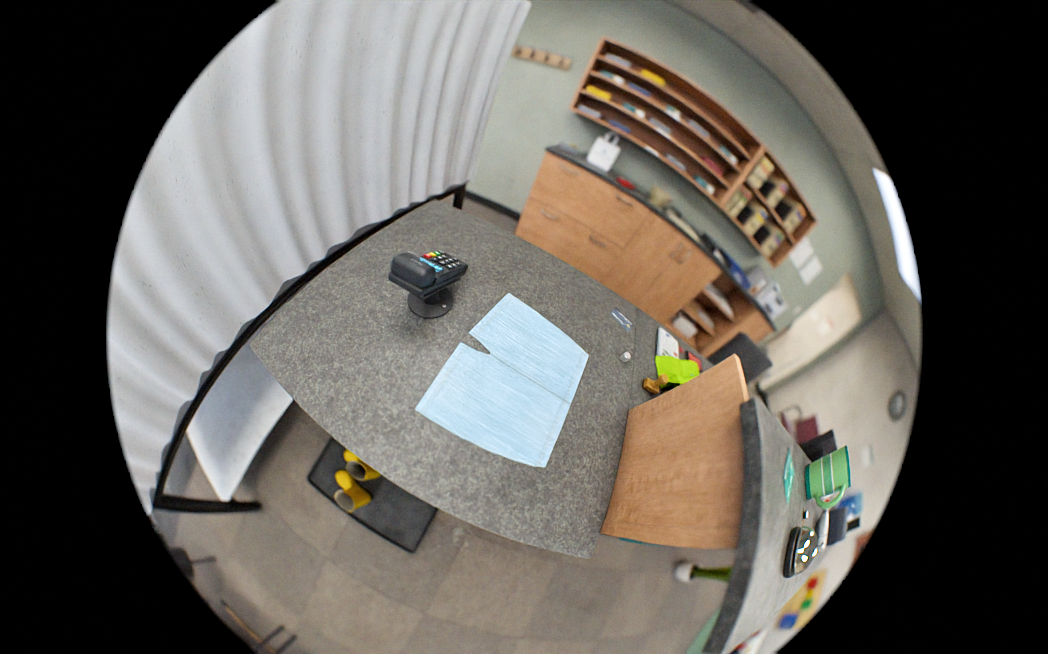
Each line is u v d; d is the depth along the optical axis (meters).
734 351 0.817
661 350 0.660
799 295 1.217
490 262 0.650
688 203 1.420
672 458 0.310
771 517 0.100
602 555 0.860
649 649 0.413
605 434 0.469
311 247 0.448
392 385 0.393
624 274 1.766
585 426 0.467
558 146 1.437
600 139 1.264
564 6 0.524
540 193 1.560
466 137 0.734
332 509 0.654
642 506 0.303
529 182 1.899
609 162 1.369
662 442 0.356
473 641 0.459
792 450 0.174
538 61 1.000
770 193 0.807
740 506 0.147
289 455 0.687
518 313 0.574
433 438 0.368
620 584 0.759
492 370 0.471
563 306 0.643
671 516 0.236
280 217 0.305
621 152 1.389
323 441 0.800
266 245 0.319
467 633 0.485
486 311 0.551
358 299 0.459
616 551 0.882
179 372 0.137
